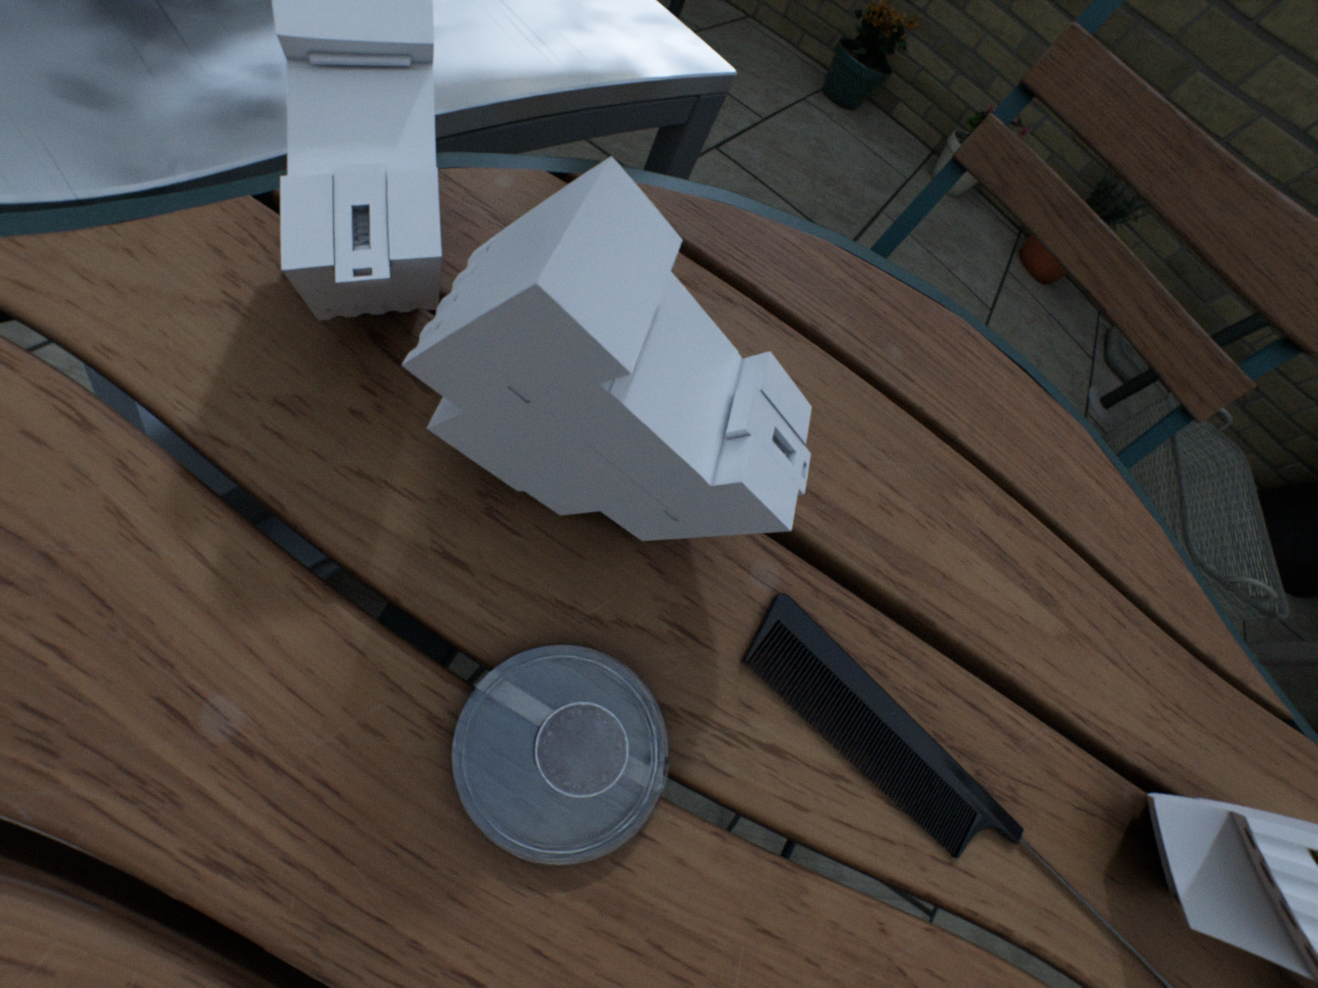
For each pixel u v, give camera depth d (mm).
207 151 175
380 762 123
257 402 145
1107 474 260
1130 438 1379
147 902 104
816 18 1784
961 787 164
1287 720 246
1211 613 253
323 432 148
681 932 128
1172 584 249
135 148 166
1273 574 1146
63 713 104
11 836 104
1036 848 167
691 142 343
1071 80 451
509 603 148
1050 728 189
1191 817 156
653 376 111
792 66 1823
